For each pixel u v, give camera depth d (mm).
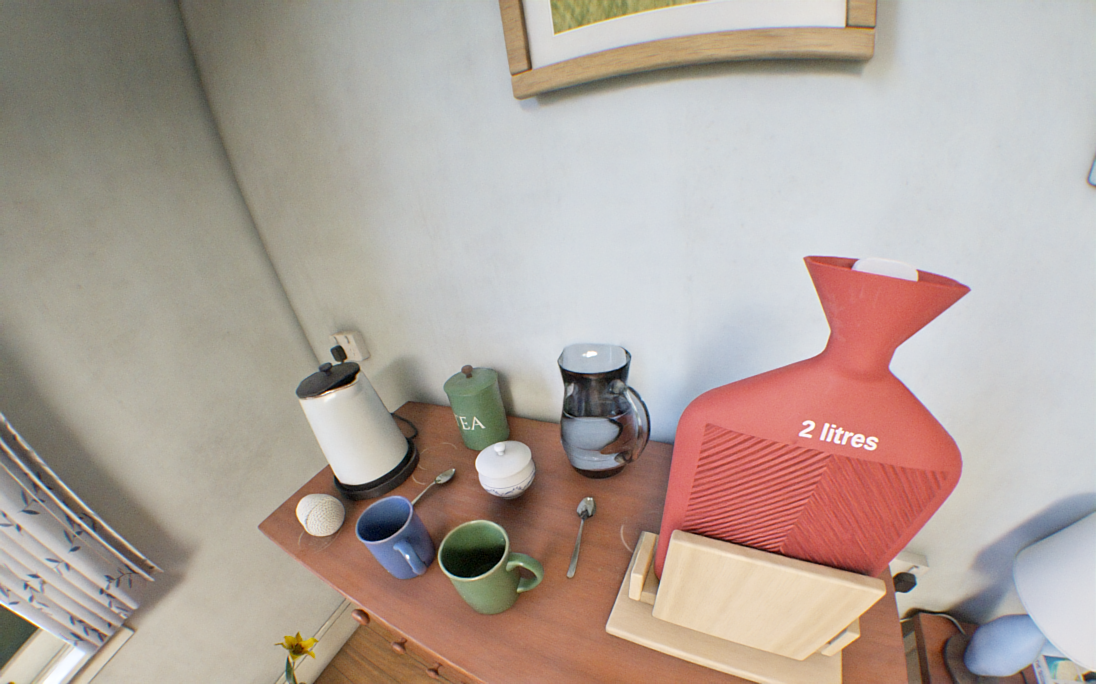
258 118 492
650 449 601
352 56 363
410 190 506
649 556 356
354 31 333
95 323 469
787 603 244
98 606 464
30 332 357
